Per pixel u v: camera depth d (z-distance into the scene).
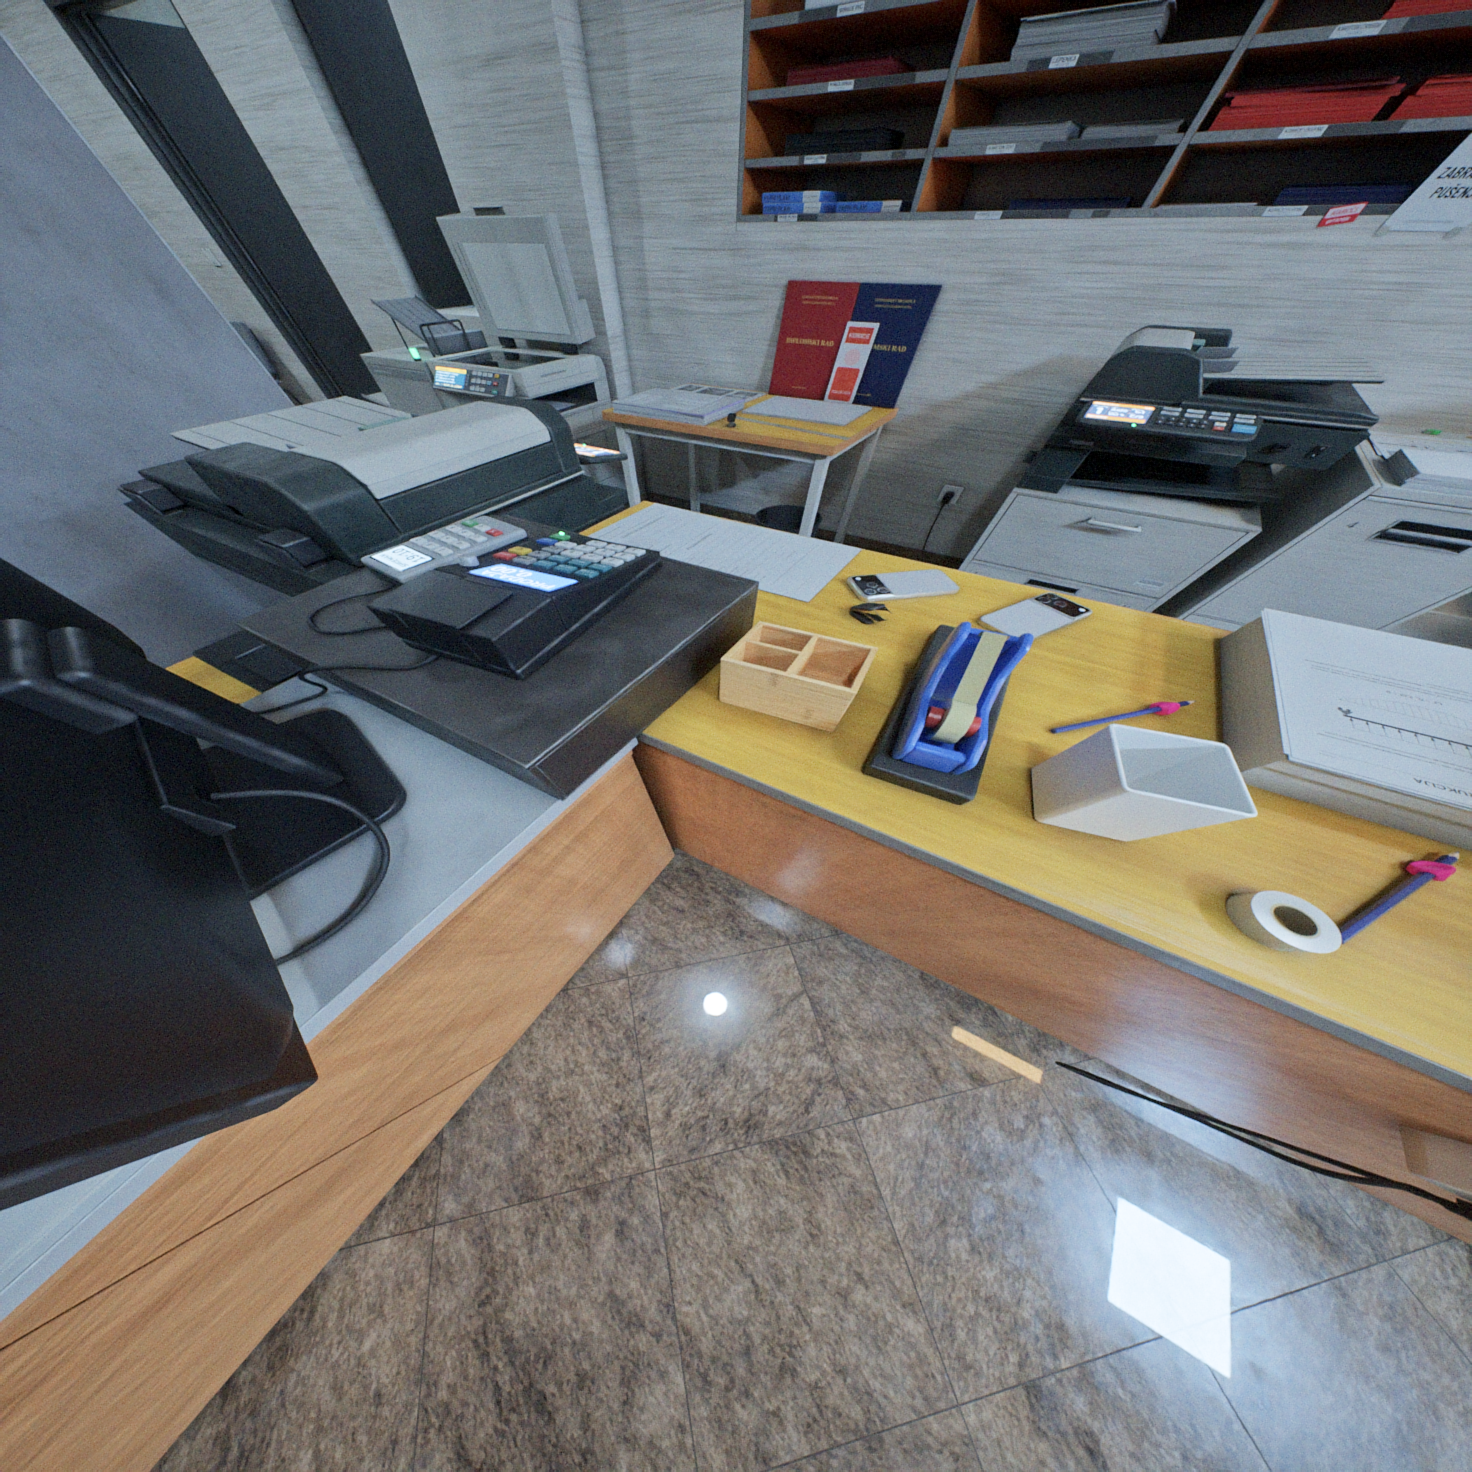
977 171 1.449
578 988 1.015
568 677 0.379
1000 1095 0.885
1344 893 0.342
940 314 1.475
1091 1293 0.722
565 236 1.699
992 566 1.484
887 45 1.310
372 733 0.459
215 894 0.250
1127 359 1.028
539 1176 0.816
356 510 0.543
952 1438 0.637
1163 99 1.216
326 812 0.384
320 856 0.364
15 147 0.841
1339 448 0.987
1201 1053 0.518
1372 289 1.090
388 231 2.044
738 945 1.072
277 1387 0.671
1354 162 1.169
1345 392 1.083
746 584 0.473
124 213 0.960
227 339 1.164
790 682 0.401
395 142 1.875
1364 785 0.355
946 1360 0.681
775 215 1.461
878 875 0.523
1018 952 0.520
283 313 2.841
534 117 1.458
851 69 1.176
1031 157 1.258
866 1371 0.675
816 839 0.517
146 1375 0.424
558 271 1.666
